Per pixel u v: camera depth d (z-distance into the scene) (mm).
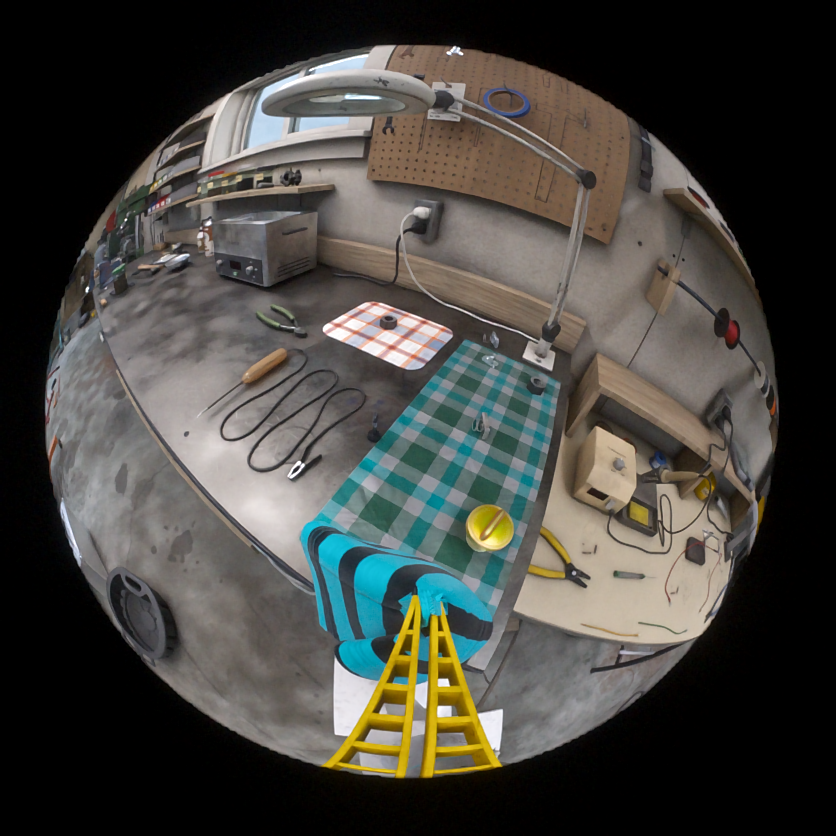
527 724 558
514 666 803
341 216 754
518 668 795
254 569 969
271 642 771
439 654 130
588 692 629
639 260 459
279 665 708
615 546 454
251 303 630
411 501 339
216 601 821
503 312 683
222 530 1048
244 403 404
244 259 642
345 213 742
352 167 632
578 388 701
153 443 1248
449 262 710
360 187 668
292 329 546
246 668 652
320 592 205
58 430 930
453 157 500
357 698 664
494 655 844
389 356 530
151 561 819
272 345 517
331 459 365
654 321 516
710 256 310
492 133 419
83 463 948
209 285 704
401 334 589
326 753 390
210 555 953
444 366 534
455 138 463
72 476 825
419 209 581
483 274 687
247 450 352
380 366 510
